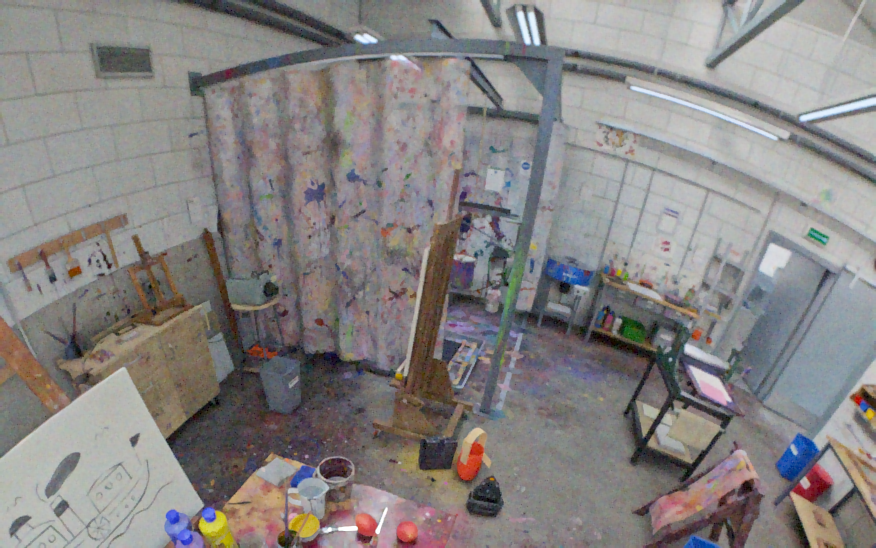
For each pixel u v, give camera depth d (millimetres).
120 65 1191
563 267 3562
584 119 2582
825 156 1424
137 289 2054
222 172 2363
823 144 1379
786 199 1985
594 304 4111
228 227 2589
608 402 3241
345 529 1307
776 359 3349
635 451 2630
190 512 1355
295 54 1412
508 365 3564
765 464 2808
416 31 2415
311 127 2939
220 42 1580
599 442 2827
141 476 1140
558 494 2439
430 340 2449
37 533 865
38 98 972
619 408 3188
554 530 2242
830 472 2209
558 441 2806
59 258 1648
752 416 3417
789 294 2981
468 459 2320
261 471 1465
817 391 3027
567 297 4283
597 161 2878
